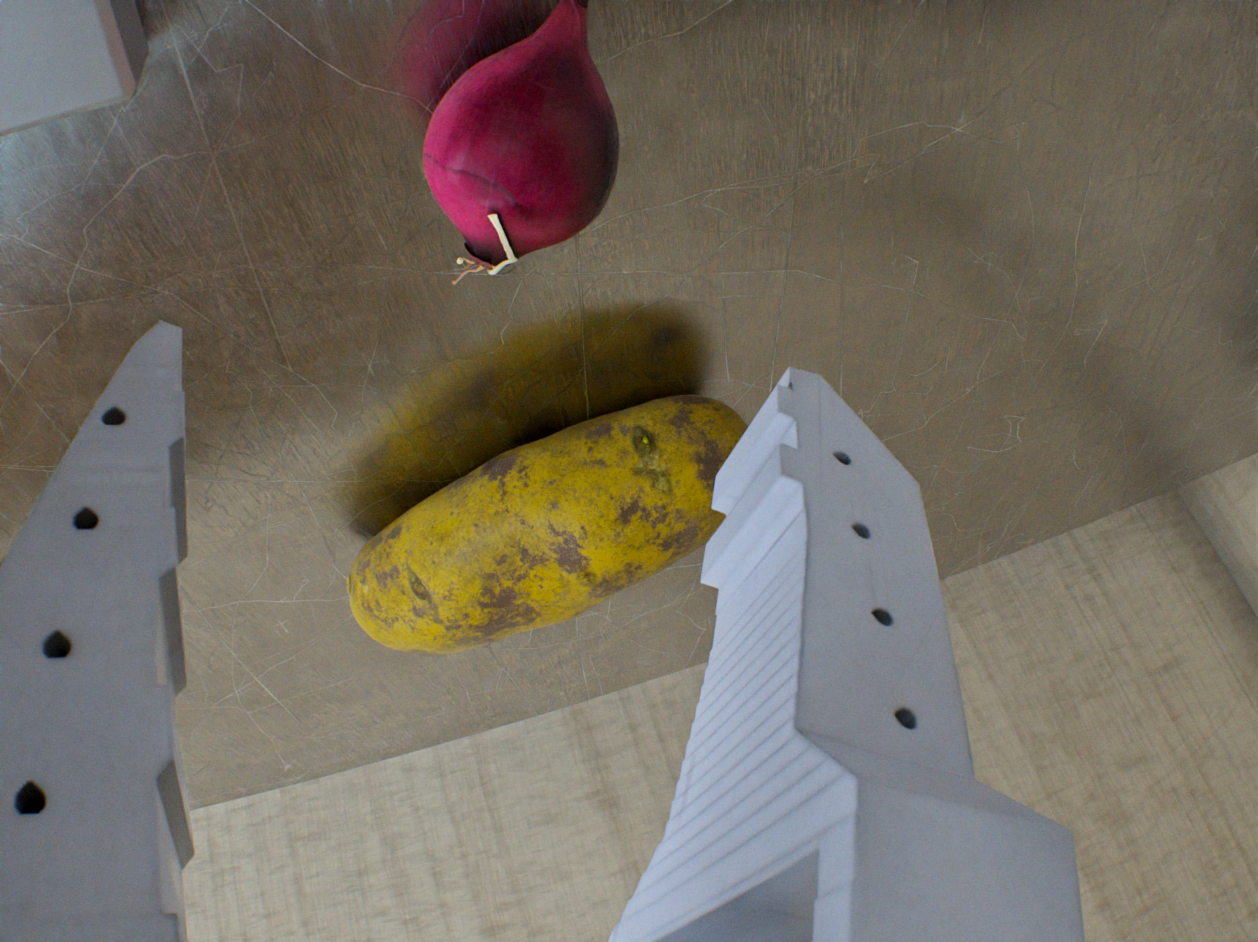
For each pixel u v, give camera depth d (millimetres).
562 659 296
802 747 58
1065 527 343
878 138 160
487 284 161
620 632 292
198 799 310
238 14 107
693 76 139
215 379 158
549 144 112
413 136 133
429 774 464
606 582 188
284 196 133
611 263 166
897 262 189
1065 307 221
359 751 311
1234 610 461
